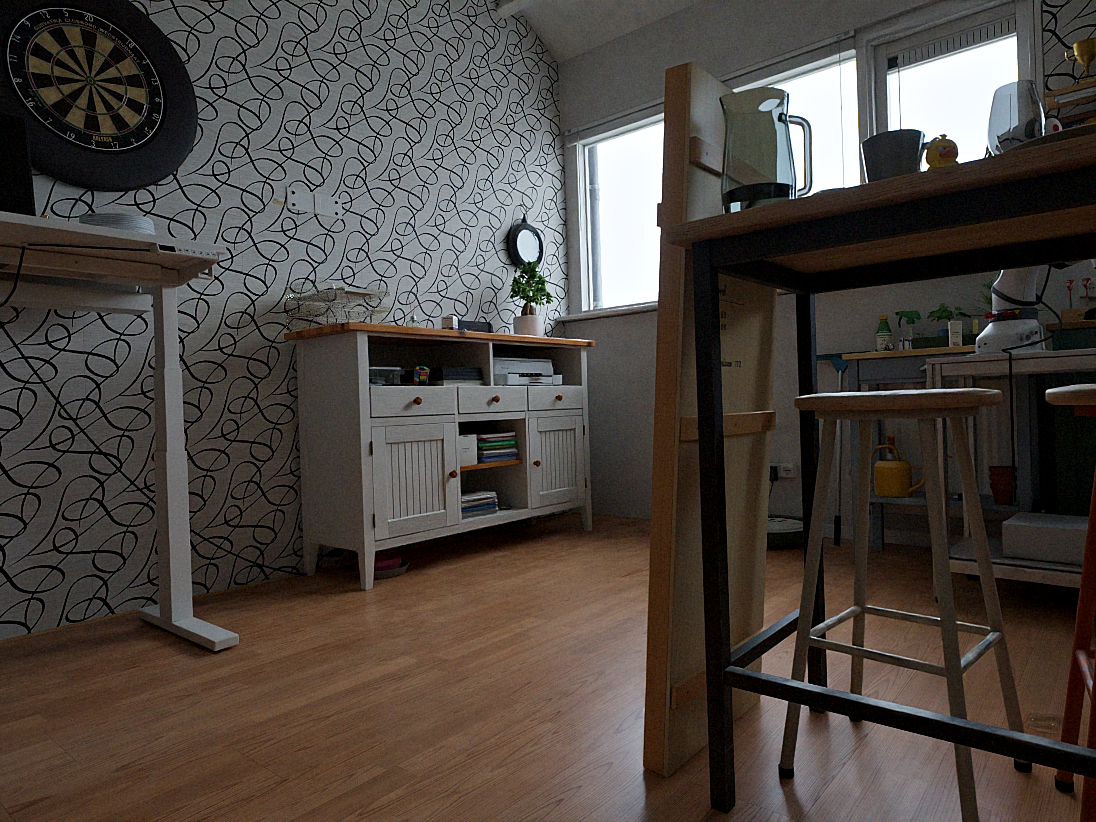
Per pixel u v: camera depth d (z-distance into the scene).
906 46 3.009
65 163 2.179
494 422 3.312
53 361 2.180
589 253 4.152
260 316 2.698
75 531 2.214
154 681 1.714
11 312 2.101
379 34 3.158
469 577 2.650
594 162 4.189
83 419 2.238
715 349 1.091
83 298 2.065
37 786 1.240
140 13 2.358
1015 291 2.084
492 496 3.042
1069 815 1.055
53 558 2.168
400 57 3.246
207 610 2.322
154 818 1.129
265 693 1.617
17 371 2.109
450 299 3.448
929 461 1.063
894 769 1.201
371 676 1.699
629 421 3.852
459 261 3.500
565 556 2.958
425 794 1.172
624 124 3.853
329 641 1.968
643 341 3.781
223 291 2.591
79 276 1.999
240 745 1.367
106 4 2.275
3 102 2.061
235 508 2.607
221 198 2.594
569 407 3.425
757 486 1.423
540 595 2.368
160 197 2.431
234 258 2.626
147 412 2.383
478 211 3.610
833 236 0.967
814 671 1.425
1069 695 1.101
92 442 2.151
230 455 2.597
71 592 2.202
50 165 2.151
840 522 2.991
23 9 2.103
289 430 2.779
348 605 2.325
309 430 2.737
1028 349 2.060
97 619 2.241
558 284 4.096
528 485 3.189
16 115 2.014
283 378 2.765
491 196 3.685
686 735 1.244
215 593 2.523
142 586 2.359
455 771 1.243
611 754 1.284
